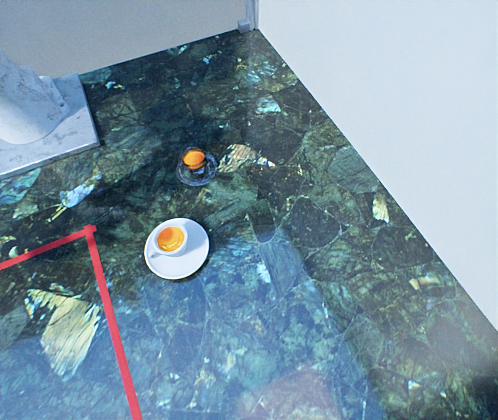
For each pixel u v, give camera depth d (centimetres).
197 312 51.8
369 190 63.4
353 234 58.8
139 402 45.6
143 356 48.6
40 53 135.2
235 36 87.4
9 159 64.3
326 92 69.8
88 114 70.5
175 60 82.3
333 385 46.9
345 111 65.9
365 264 56.0
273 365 48.1
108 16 135.1
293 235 58.6
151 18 143.8
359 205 61.7
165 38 154.7
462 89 39.5
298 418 44.9
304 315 51.8
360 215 60.7
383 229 59.3
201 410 45.2
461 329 50.8
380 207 61.6
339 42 58.4
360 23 51.3
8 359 48.2
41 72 141.9
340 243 57.9
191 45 85.3
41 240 57.7
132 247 57.2
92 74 79.5
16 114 61.3
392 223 59.9
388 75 50.3
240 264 55.8
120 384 46.7
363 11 49.6
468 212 46.5
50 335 49.9
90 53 144.6
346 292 53.6
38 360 48.1
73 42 137.4
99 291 53.3
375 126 58.7
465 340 50.0
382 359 48.6
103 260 55.9
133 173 65.0
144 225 59.3
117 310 51.8
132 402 45.6
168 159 66.7
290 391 46.5
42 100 64.4
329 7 56.9
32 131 65.1
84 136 67.4
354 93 60.6
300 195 62.7
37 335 49.8
